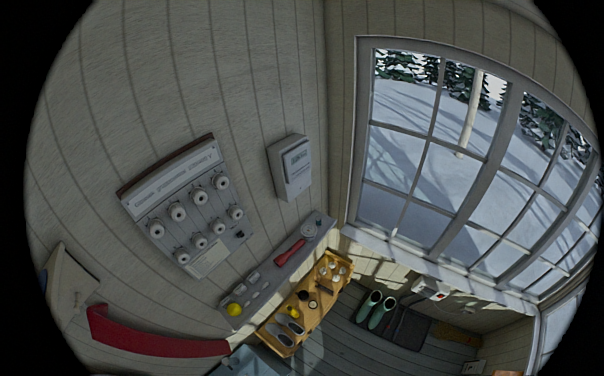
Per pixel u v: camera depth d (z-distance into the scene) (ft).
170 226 1.088
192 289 1.586
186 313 1.540
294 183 2.251
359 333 4.075
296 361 3.470
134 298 0.901
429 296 3.014
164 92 0.832
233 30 0.990
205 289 1.770
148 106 0.773
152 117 0.834
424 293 3.070
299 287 4.317
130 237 0.887
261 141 1.837
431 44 1.252
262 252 2.574
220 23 0.864
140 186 0.807
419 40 1.310
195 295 1.640
